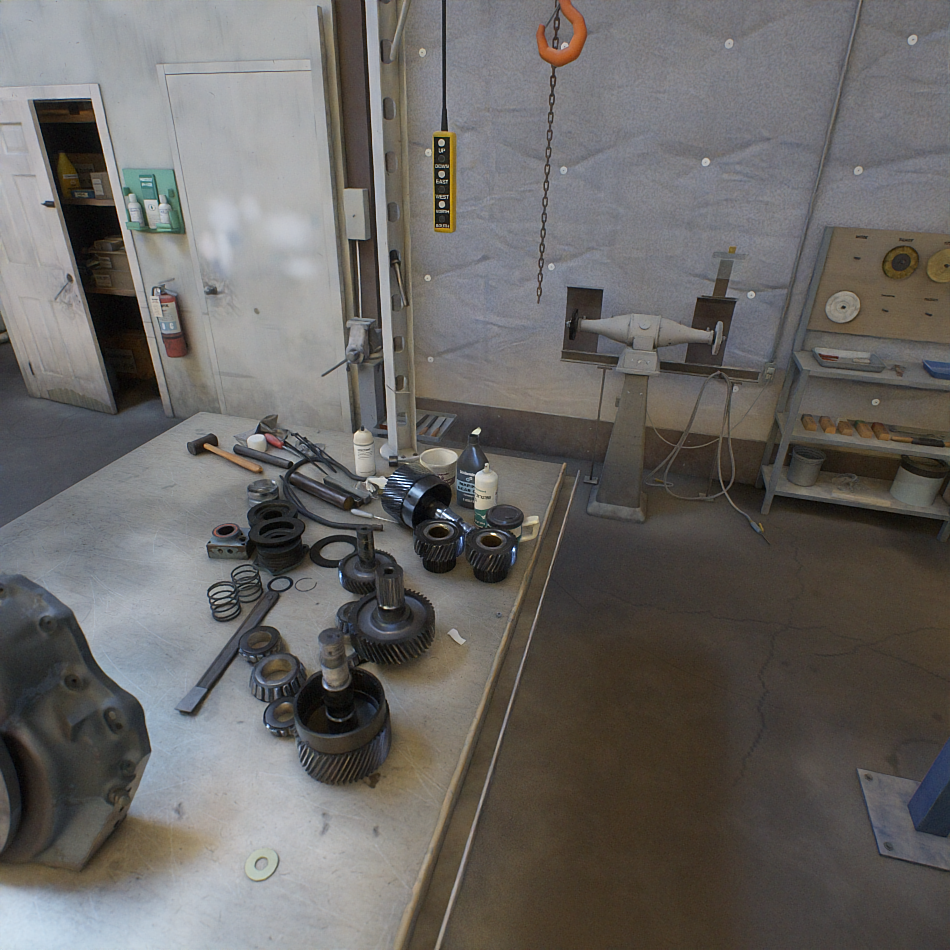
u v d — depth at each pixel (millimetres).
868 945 1559
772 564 3020
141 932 859
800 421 3341
